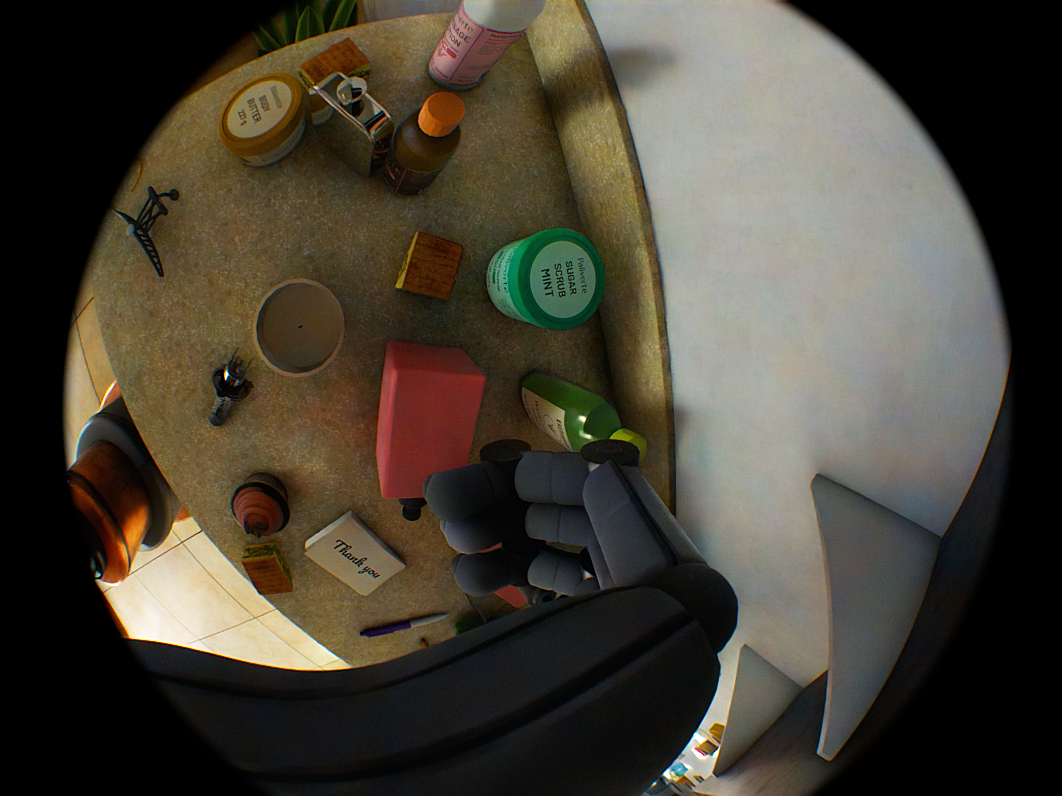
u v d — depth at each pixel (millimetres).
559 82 268
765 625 383
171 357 201
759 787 108
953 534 105
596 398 313
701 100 185
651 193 287
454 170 289
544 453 73
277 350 214
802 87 112
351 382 311
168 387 206
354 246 271
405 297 312
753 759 201
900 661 82
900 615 112
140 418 189
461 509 66
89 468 190
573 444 331
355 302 289
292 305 211
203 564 918
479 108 272
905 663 74
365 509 356
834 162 131
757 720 312
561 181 346
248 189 197
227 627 1014
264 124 146
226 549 274
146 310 170
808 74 100
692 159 229
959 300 90
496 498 72
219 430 249
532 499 73
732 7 97
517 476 72
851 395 199
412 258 276
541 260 280
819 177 148
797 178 163
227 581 994
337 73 130
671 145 236
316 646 1305
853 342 183
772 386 270
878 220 126
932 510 141
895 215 112
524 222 344
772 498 315
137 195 115
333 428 314
